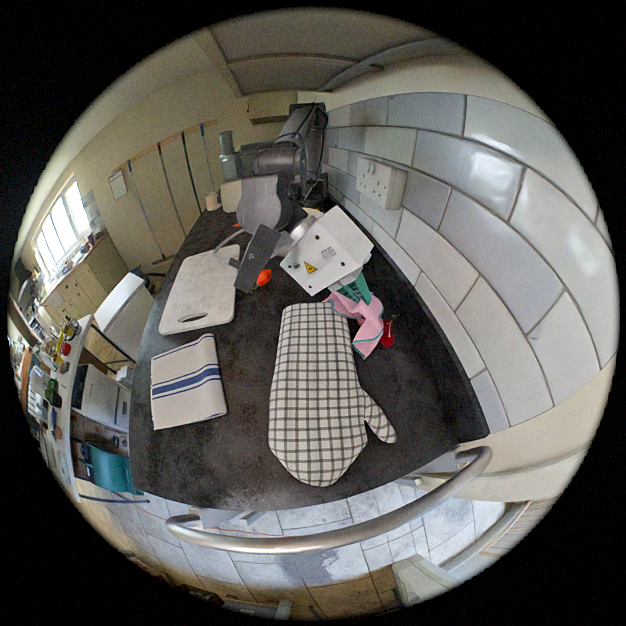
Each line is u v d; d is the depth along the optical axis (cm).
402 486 73.4
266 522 60.9
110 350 124.2
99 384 61.3
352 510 67.0
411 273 33.4
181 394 26.6
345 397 24.2
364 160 31.4
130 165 82.3
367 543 49.1
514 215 10.3
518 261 11.7
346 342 29.7
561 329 6.6
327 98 39.3
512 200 9.7
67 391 28.9
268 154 20.3
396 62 8.7
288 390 24.6
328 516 65.1
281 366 27.4
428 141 17.2
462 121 9.5
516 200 9.2
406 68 8.9
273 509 16.8
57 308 89.0
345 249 22.8
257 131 115.6
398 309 38.1
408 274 34.4
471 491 14.3
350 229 24.3
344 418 22.5
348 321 37.2
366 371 30.7
